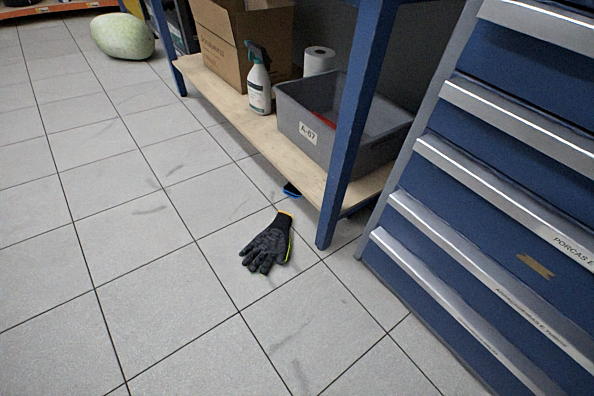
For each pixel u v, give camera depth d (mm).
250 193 1079
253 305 796
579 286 381
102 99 1415
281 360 708
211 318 761
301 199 1082
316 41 1271
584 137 302
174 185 1071
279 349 725
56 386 626
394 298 847
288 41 1133
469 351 645
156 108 1403
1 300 737
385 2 357
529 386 498
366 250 809
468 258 479
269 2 1143
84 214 946
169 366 676
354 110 487
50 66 1595
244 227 972
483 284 519
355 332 771
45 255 835
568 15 253
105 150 1166
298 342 741
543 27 265
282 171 890
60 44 1798
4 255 822
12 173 1037
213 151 1222
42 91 1418
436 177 493
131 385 643
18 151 1116
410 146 526
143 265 846
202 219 978
